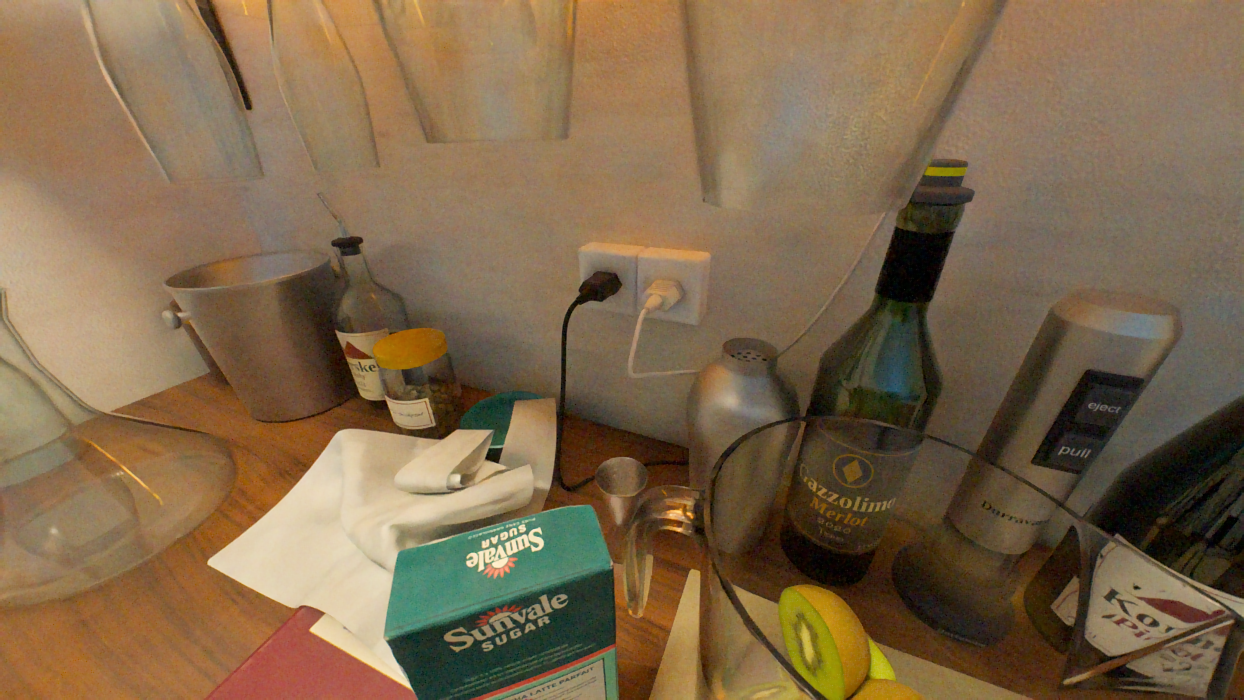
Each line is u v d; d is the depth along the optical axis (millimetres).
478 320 577
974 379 349
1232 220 252
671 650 300
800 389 420
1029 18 251
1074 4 242
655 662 294
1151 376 208
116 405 606
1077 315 214
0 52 473
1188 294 274
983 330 331
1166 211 262
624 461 356
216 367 620
